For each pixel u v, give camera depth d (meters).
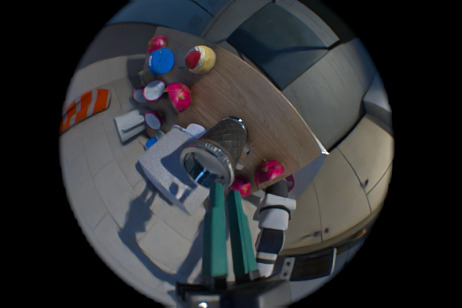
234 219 0.088
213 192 0.102
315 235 0.293
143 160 0.215
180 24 0.388
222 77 0.225
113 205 0.205
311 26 0.250
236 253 0.057
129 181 0.333
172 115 0.360
